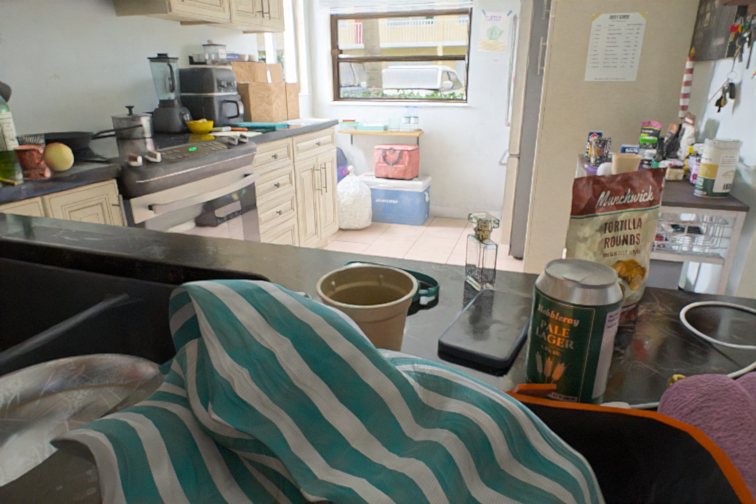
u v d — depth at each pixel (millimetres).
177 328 344
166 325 768
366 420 241
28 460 573
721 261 1387
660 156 1840
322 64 4125
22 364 616
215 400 238
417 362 285
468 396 258
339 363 262
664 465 287
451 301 596
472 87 3797
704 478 258
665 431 291
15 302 874
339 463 225
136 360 615
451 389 263
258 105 2777
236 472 256
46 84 1979
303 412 250
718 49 1672
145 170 1607
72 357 615
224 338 260
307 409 251
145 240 824
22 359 616
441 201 4194
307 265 712
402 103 4044
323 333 270
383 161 3907
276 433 244
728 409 318
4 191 1237
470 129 3910
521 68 2818
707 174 1400
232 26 2914
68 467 344
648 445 300
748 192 1393
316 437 243
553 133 2304
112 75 2274
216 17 2449
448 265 709
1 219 951
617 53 2110
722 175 1378
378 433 237
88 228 892
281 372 254
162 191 1742
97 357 621
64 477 335
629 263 488
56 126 2039
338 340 269
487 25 3614
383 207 4001
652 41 2056
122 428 236
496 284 644
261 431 242
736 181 1485
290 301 290
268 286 304
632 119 2178
